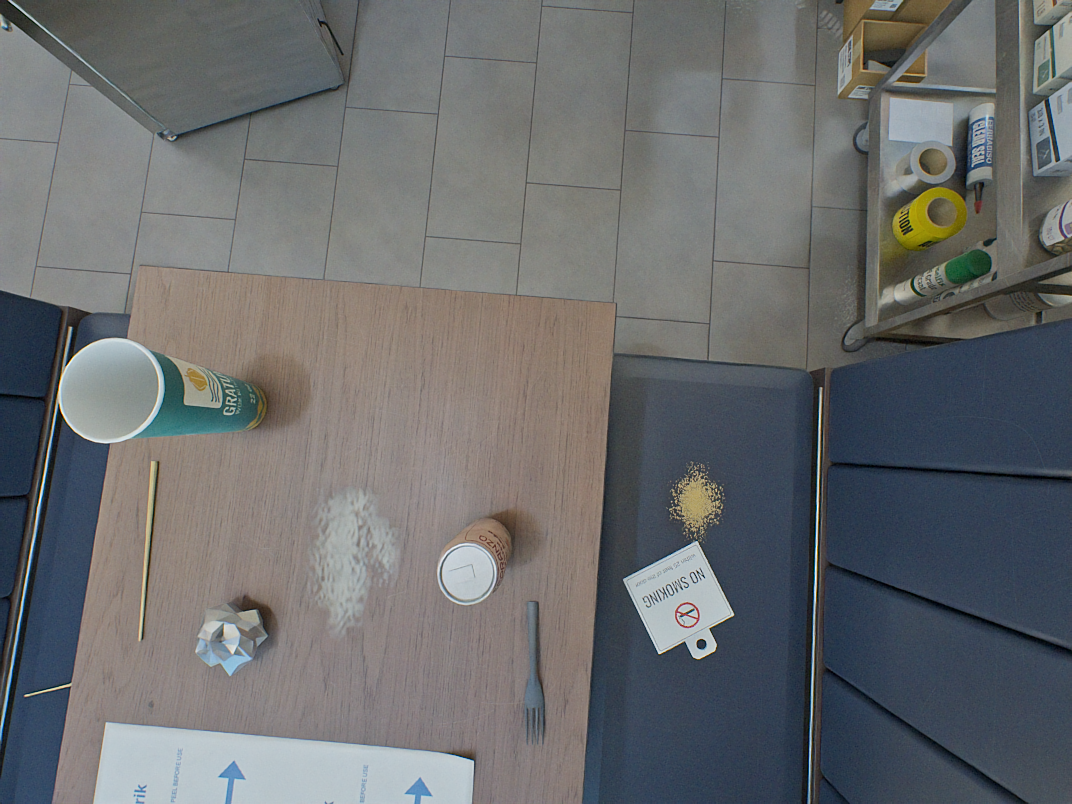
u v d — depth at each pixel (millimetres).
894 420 676
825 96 1367
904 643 630
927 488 617
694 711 780
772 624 792
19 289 1320
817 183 1343
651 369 834
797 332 1305
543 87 1371
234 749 493
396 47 1383
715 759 773
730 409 825
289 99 1338
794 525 807
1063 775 453
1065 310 1309
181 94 1223
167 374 378
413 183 1346
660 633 787
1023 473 515
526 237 1331
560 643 502
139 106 1222
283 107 1367
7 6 935
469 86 1372
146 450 521
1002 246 820
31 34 993
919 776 593
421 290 537
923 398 635
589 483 517
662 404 826
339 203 1341
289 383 527
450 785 489
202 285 538
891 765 632
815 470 835
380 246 1329
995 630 525
